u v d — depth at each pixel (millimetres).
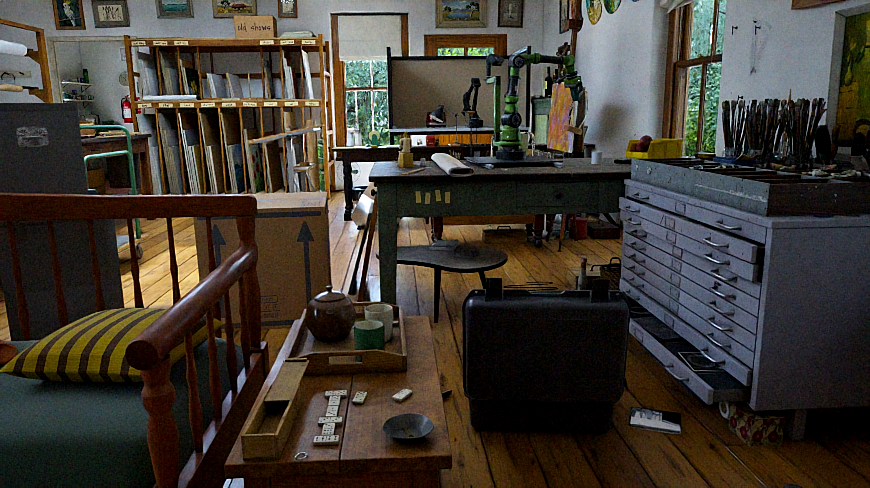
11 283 1932
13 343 1716
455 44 8356
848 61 2728
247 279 1817
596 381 1897
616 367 1876
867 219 1815
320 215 3011
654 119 5009
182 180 7847
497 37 8377
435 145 6283
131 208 1760
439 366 2609
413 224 5976
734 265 1963
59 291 1807
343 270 4242
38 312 1986
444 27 8248
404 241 5180
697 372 2128
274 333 3030
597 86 6207
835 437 2004
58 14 7977
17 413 1303
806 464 1854
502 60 3815
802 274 1841
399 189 2938
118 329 1468
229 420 1483
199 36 8147
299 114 8422
